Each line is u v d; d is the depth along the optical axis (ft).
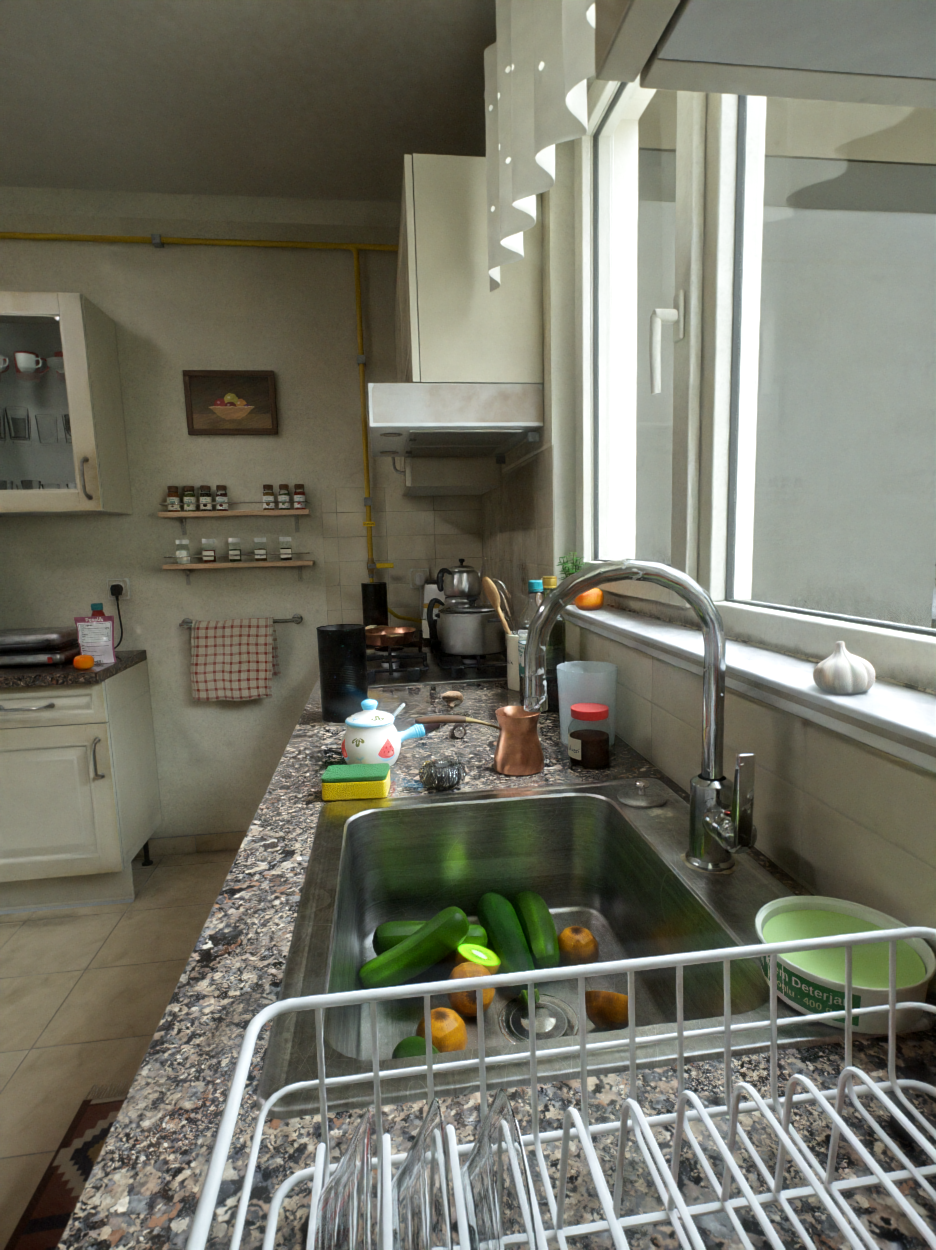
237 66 6.044
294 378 8.647
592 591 4.531
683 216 3.307
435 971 2.776
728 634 3.198
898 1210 1.201
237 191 8.172
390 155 7.498
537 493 5.932
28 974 6.692
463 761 3.712
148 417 8.468
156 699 8.940
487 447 6.607
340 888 2.407
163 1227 1.206
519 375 5.477
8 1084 5.312
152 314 8.318
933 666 2.009
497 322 5.397
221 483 8.693
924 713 1.806
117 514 8.568
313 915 2.194
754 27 0.821
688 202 3.249
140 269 8.234
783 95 0.950
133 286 8.248
